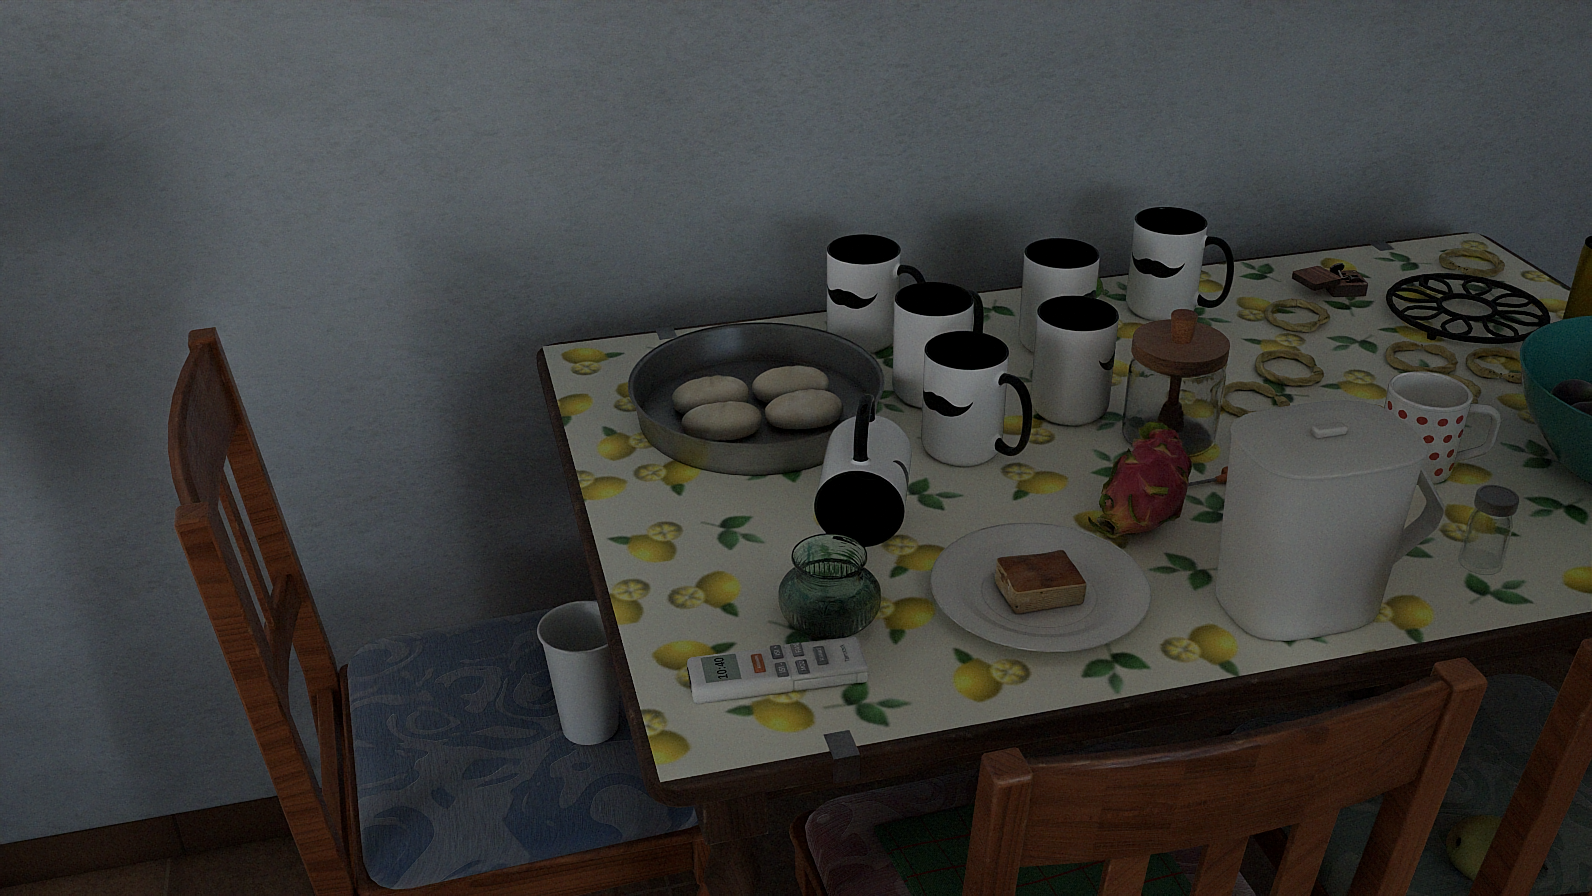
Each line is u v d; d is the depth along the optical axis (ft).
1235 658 4.454
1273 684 4.392
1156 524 4.893
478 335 6.284
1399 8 6.595
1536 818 3.973
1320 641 4.517
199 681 6.768
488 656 5.900
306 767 4.749
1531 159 7.163
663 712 4.276
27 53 5.340
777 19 5.941
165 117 5.558
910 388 5.660
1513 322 6.198
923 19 6.088
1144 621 4.606
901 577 4.807
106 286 5.807
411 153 5.845
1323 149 6.852
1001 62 6.261
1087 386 5.478
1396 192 7.065
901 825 5.116
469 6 5.631
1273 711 7.995
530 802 5.237
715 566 4.866
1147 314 6.279
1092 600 4.668
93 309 5.838
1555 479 5.256
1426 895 4.850
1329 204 7.006
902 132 6.306
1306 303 6.367
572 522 6.841
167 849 7.164
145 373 6.013
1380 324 6.263
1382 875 3.990
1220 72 6.533
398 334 6.195
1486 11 6.709
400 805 5.232
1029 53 6.272
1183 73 6.492
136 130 5.556
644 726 4.228
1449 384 5.242
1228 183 6.816
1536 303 6.325
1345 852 5.021
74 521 6.247
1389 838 3.934
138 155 5.601
